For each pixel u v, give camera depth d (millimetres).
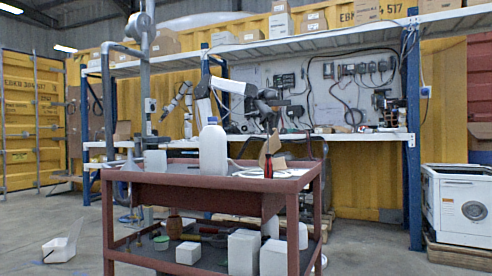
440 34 2771
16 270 2231
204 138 1017
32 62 4830
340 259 2276
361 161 3208
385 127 2671
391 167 3090
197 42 4081
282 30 2899
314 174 1125
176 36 3725
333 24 3306
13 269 2249
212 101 3995
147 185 1196
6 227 3266
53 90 5117
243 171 1194
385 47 3005
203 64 3240
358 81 3121
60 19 9669
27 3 9030
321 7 3358
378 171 3160
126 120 4454
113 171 1162
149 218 2996
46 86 5015
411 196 2411
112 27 8668
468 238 2125
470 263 2098
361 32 2573
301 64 3505
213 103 3989
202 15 4760
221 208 1051
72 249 2419
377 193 3175
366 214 3192
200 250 1150
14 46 8647
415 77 2383
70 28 9457
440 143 2900
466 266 2108
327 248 2491
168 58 3443
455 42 2829
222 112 3656
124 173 1137
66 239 2484
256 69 3615
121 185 4156
